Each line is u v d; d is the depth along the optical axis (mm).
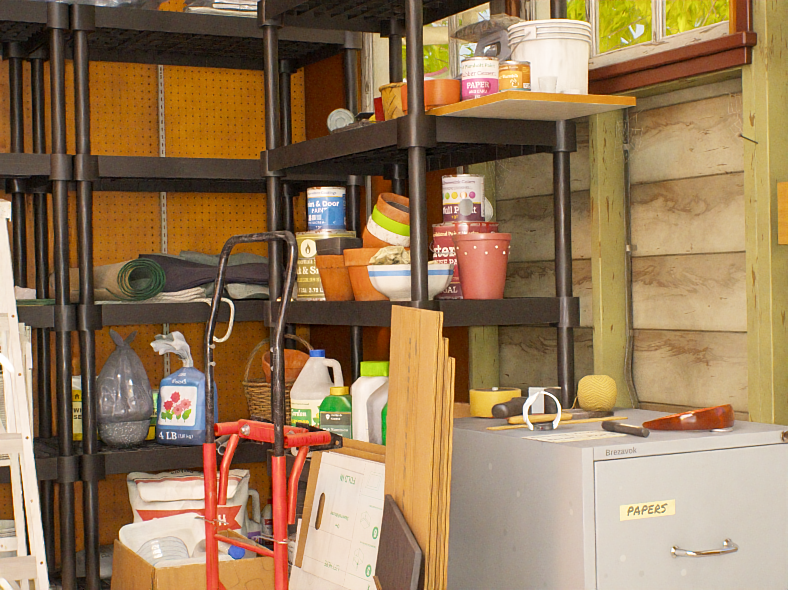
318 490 3526
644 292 3388
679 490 2250
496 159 3714
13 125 4387
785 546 2356
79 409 4337
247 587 3600
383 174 4164
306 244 3799
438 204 4092
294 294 4193
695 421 2340
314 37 4281
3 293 3571
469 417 2690
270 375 4233
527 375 3859
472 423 2574
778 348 2883
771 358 2876
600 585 2176
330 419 3659
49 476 3895
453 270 3323
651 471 2224
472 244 3273
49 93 4505
